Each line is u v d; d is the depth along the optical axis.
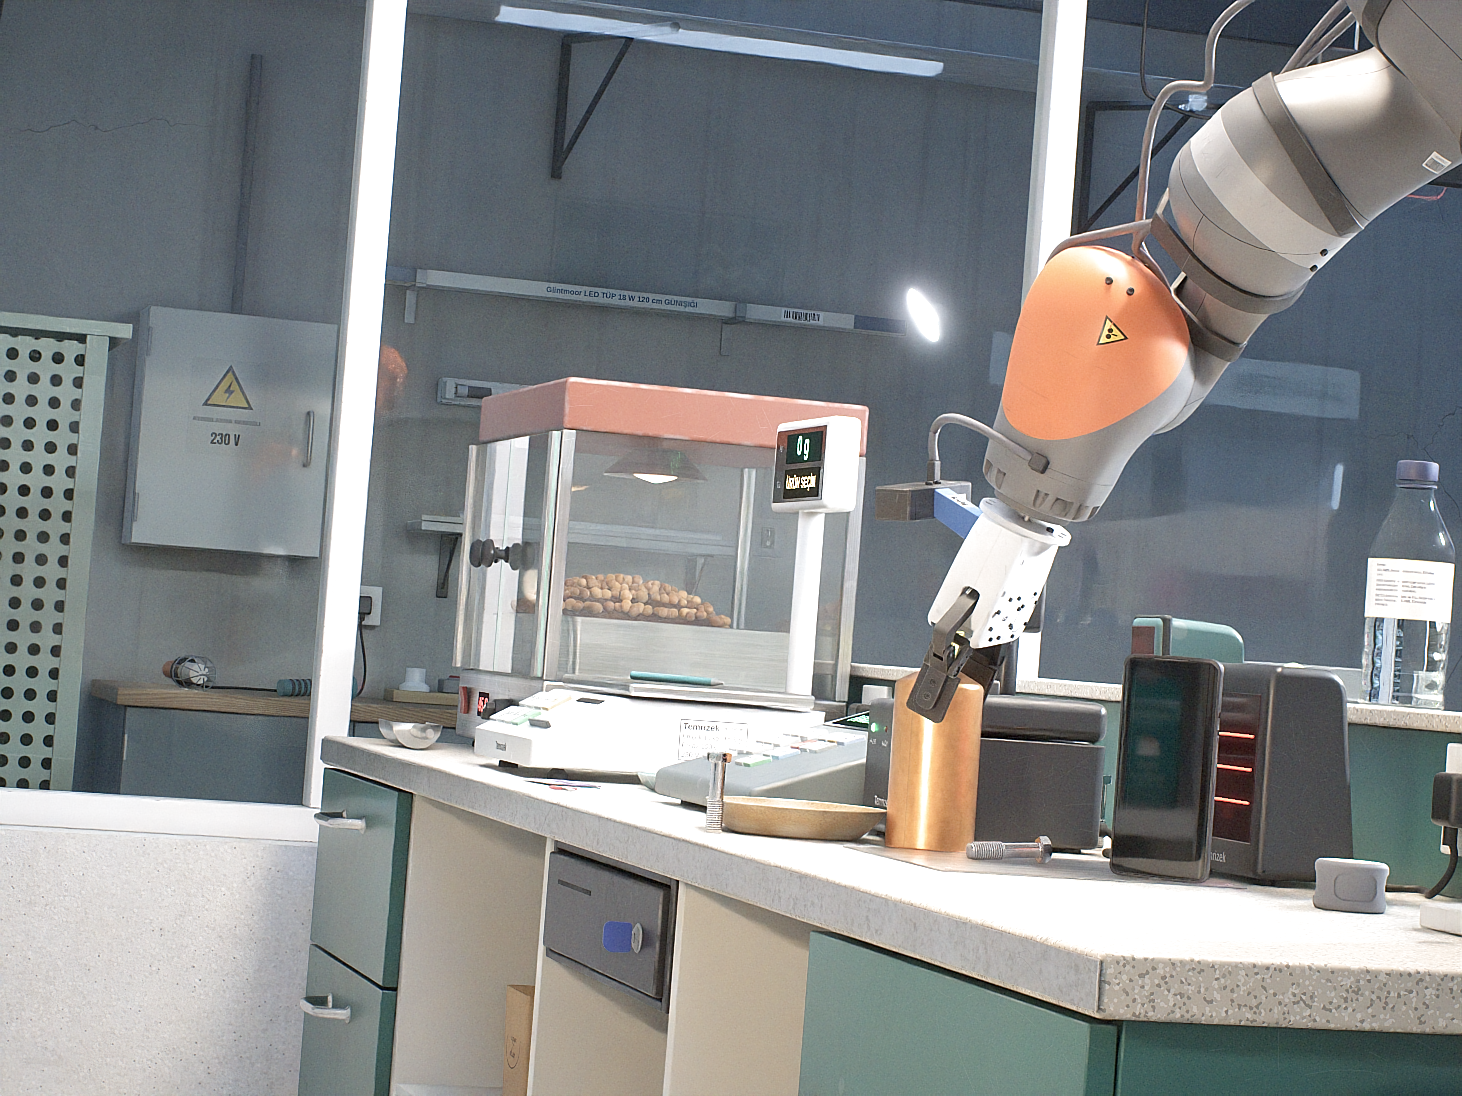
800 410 3.883
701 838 2.576
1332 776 2.518
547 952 3.076
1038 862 2.548
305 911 4.349
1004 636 2.633
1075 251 2.546
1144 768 2.474
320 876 4.160
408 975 3.719
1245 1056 1.832
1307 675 2.514
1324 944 1.974
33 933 4.252
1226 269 2.468
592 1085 3.108
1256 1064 1.833
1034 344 2.543
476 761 3.740
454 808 3.735
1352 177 2.418
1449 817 2.490
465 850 3.738
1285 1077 1.838
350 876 3.962
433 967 3.727
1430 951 1.983
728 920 2.667
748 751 3.069
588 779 3.490
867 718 3.115
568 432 3.805
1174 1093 1.820
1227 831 2.551
